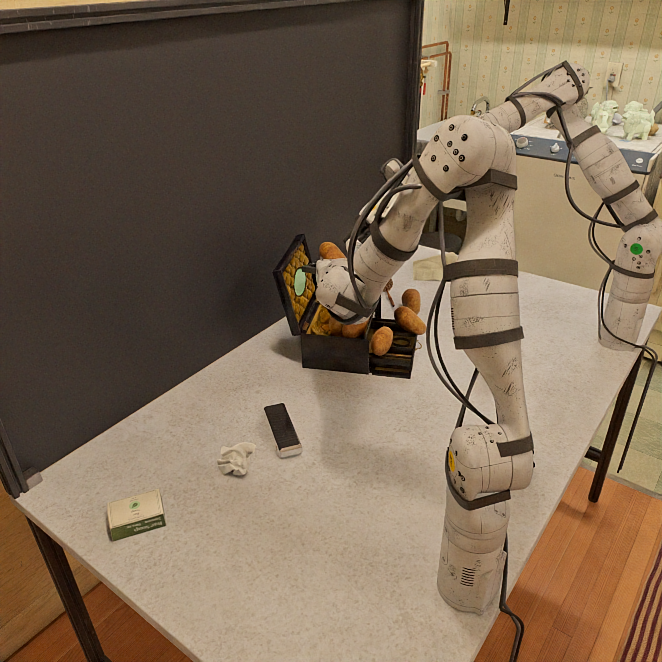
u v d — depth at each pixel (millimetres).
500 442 776
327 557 1021
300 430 1303
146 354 1343
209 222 1376
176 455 1244
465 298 786
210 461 1227
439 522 1080
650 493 2159
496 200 812
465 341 790
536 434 1276
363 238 1323
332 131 1644
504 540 875
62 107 1020
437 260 1992
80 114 1049
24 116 974
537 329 1641
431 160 796
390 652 878
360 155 1789
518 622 912
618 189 1408
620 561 1921
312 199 1664
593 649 1677
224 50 1261
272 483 1171
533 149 2757
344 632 905
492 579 895
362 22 1604
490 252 788
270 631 909
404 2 1732
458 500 809
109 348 1255
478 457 773
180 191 1280
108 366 1267
